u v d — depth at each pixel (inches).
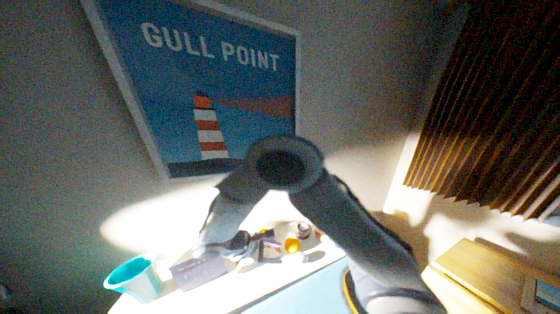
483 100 19.83
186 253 14.15
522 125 16.96
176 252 18.64
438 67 25.14
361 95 21.76
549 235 17.78
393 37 20.27
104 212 13.88
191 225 18.12
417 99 27.94
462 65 19.73
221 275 15.86
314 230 23.42
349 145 24.75
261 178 4.76
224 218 7.15
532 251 19.05
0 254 11.99
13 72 9.18
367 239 5.71
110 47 9.72
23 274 13.08
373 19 18.03
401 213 35.34
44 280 13.90
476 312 14.21
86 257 14.65
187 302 13.27
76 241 13.81
